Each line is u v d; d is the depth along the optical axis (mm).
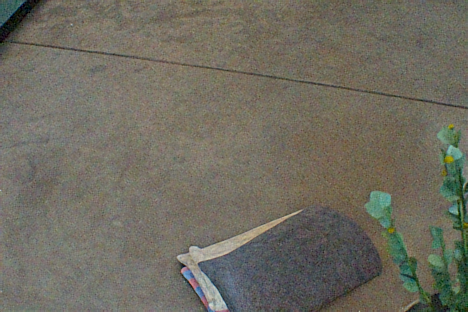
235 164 1304
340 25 1643
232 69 1521
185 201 1237
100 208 1226
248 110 1417
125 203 1235
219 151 1330
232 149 1334
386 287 1094
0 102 1451
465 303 581
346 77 1494
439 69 1515
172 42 1599
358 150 1327
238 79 1493
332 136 1357
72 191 1257
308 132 1366
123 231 1187
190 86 1477
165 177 1281
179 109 1422
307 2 1720
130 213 1217
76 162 1313
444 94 1450
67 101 1448
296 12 1686
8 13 1499
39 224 1199
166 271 1125
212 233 1183
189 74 1508
